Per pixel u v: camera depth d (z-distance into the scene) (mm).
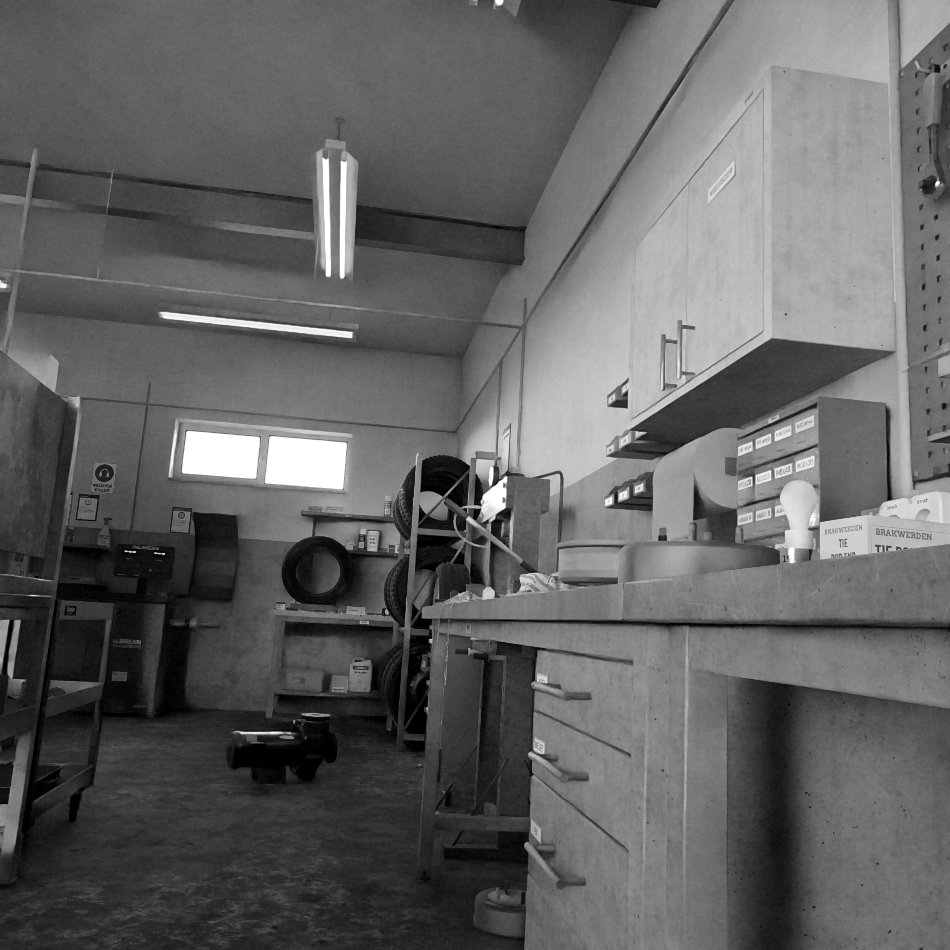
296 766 4460
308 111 4375
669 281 2119
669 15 3057
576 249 4126
